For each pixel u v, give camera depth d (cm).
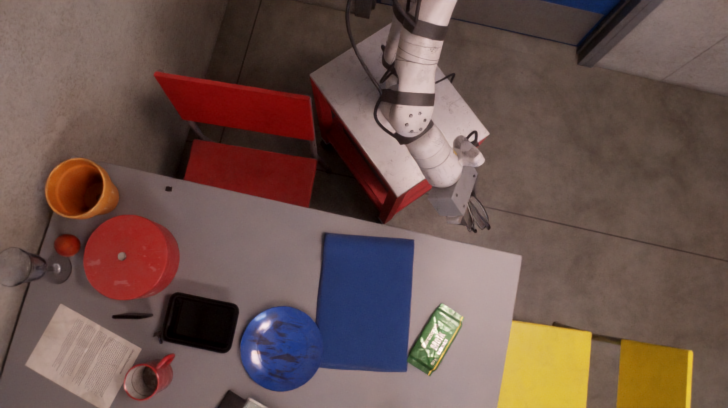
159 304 117.2
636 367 124.6
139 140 160.7
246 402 111.8
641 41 183.8
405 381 115.1
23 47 101.5
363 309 117.3
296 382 113.3
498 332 117.4
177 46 172.6
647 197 198.9
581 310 190.6
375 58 137.3
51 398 113.0
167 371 111.0
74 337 115.5
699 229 197.0
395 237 121.0
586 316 190.2
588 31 196.5
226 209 121.4
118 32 134.8
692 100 206.7
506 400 141.2
